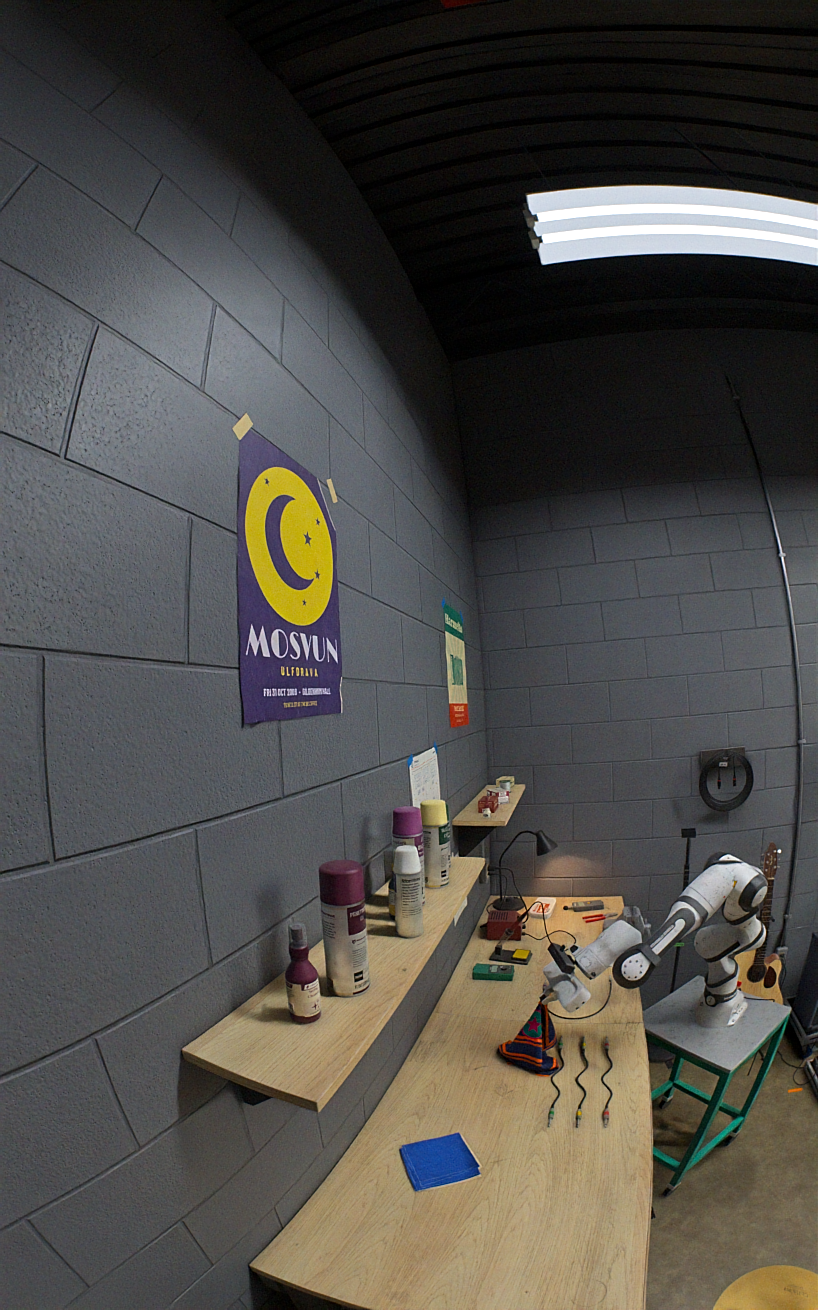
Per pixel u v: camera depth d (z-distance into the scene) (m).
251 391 0.730
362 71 0.760
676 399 2.121
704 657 2.038
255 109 0.674
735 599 1.985
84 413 0.429
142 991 0.428
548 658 2.352
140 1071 0.387
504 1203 0.521
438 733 1.605
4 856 0.324
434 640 1.648
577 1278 0.258
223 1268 0.304
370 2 0.425
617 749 2.182
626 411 2.237
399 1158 0.707
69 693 0.415
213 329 0.632
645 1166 0.518
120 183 0.396
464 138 1.096
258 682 0.712
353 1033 0.508
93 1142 0.284
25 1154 0.204
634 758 2.145
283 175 0.829
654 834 2.068
